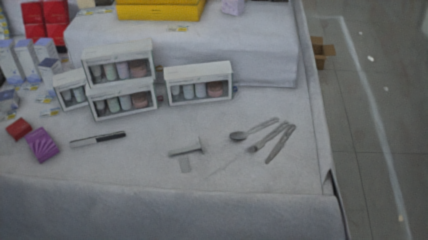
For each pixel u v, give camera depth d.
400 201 1.749
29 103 1.214
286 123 1.115
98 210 0.940
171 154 1.019
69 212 0.954
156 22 1.230
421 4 3.450
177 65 1.218
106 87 1.086
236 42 1.144
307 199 0.880
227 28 1.186
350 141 2.066
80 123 1.132
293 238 0.924
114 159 1.021
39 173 0.984
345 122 2.181
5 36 1.545
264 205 0.894
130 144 1.063
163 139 1.075
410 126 2.142
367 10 3.291
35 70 1.262
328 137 1.026
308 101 1.186
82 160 1.019
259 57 1.170
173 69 1.143
